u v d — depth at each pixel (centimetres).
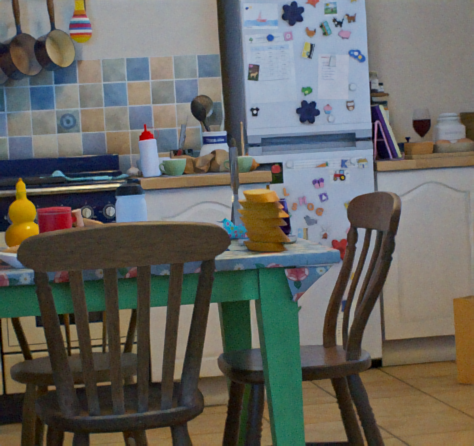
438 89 669.6
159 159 557.7
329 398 548.5
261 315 328.5
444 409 514.7
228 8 613.4
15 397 530.8
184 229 295.5
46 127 585.0
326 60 596.5
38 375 380.0
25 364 399.6
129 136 592.1
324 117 597.5
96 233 290.9
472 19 671.3
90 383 302.4
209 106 576.9
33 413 381.0
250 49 589.9
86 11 586.8
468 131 653.9
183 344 538.4
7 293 319.8
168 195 534.7
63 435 332.0
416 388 560.4
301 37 594.0
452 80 670.7
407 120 667.3
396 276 609.1
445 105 670.6
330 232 600.3
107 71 589.0
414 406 523.3
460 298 566.4
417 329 612.0
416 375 589.0
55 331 297.5
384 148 619.0
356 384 360.9
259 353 382.8
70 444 490.0
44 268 292.4
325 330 385.5
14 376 387.4
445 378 578.0
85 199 528.4
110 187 522.4
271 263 324.2
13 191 515.7
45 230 350.6
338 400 385.8
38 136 584.5
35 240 290.6
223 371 365.6
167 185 532.2
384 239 354.1
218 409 538.8
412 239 609.7
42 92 584.0
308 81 595.4
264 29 590.7
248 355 380.4
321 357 371.2
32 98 583.3
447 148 614.5
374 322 606.0
